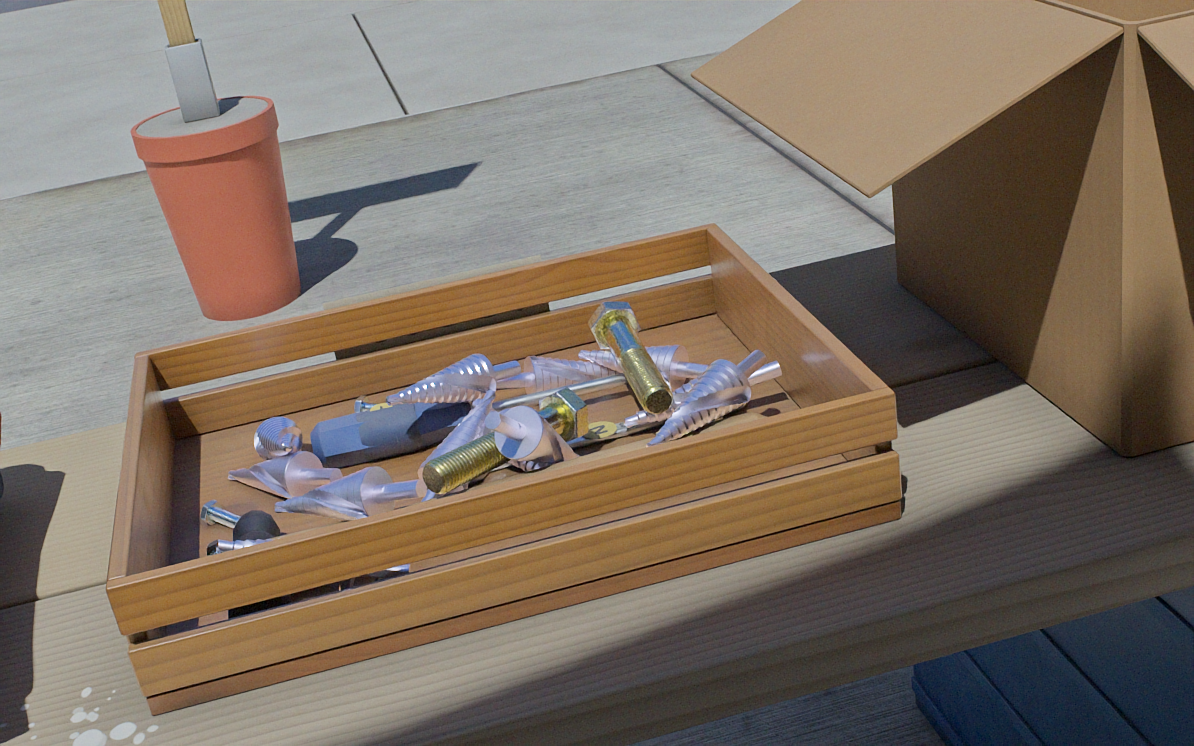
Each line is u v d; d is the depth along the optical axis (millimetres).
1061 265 818
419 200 2857
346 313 967
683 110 3164
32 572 866
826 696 1326
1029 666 1030
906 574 734
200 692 719
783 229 2420
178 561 829
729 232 2444
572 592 748
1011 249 873
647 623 728
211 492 900
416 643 737
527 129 3210
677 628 721
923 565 738
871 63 822
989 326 928
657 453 727
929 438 854
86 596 832
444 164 3058
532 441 788
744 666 697
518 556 731
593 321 941
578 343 1016
